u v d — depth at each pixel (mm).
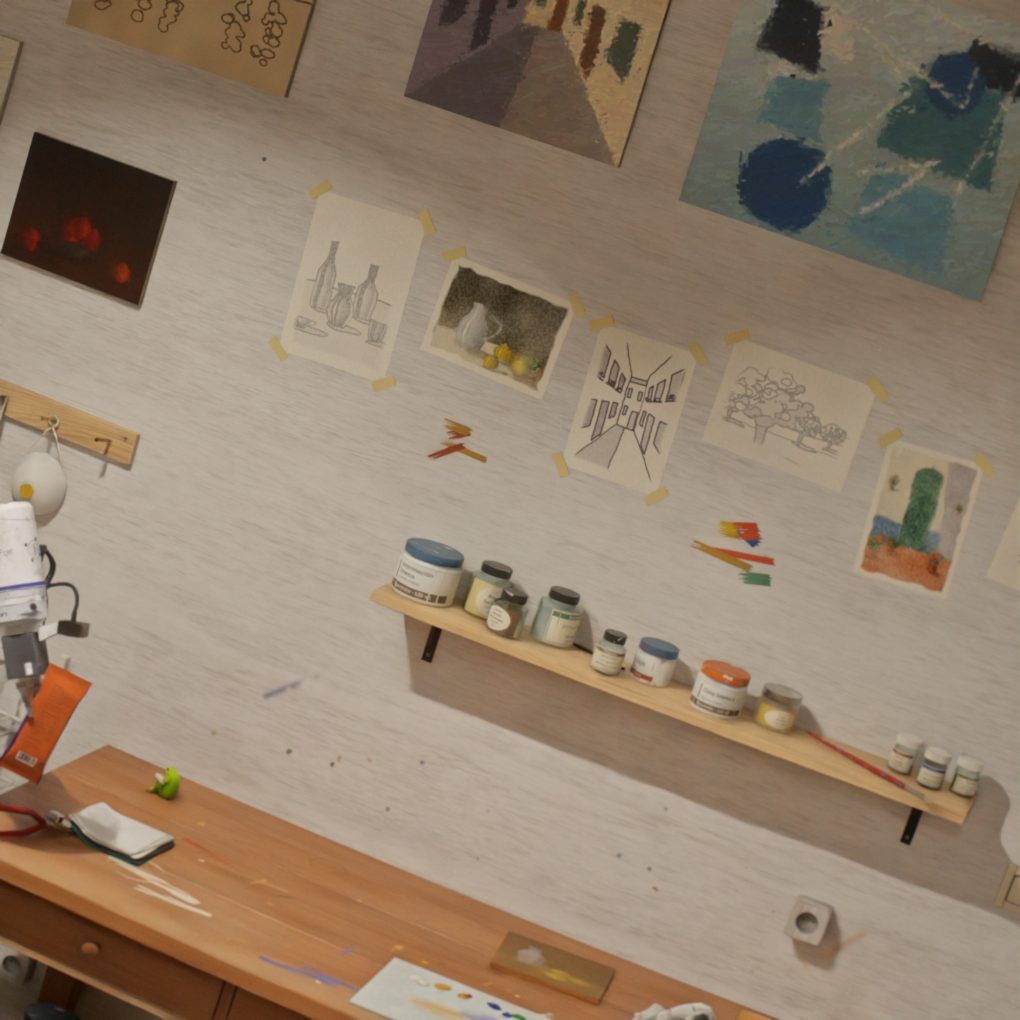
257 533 4941
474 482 4795
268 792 4941
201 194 4970
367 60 4855
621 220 4697
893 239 4514
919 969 4521
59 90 5067
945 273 4483
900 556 4531
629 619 4699
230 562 4960
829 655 4576
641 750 4694
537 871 4762
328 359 4887
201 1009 4279
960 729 4497
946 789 4450
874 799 4549
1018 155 4437
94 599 5058
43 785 4736
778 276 4602
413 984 4318
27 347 5098
